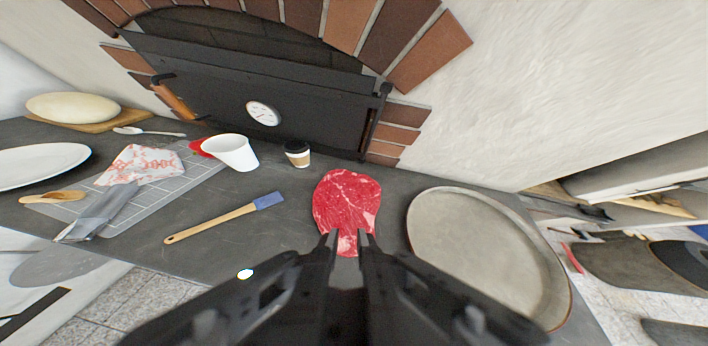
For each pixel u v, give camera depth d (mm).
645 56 183
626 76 201
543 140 305
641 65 190
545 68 212
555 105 248
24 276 515
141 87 438
